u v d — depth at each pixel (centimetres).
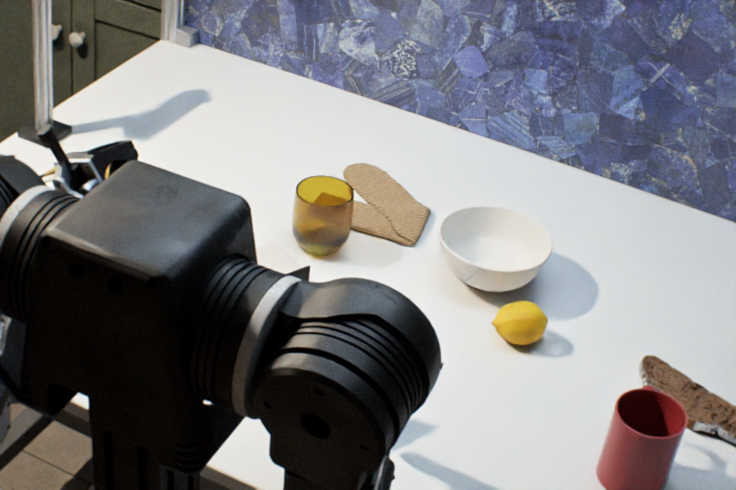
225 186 178.6
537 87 190.3
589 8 180.4
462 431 142.2
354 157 189.0
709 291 170.3
